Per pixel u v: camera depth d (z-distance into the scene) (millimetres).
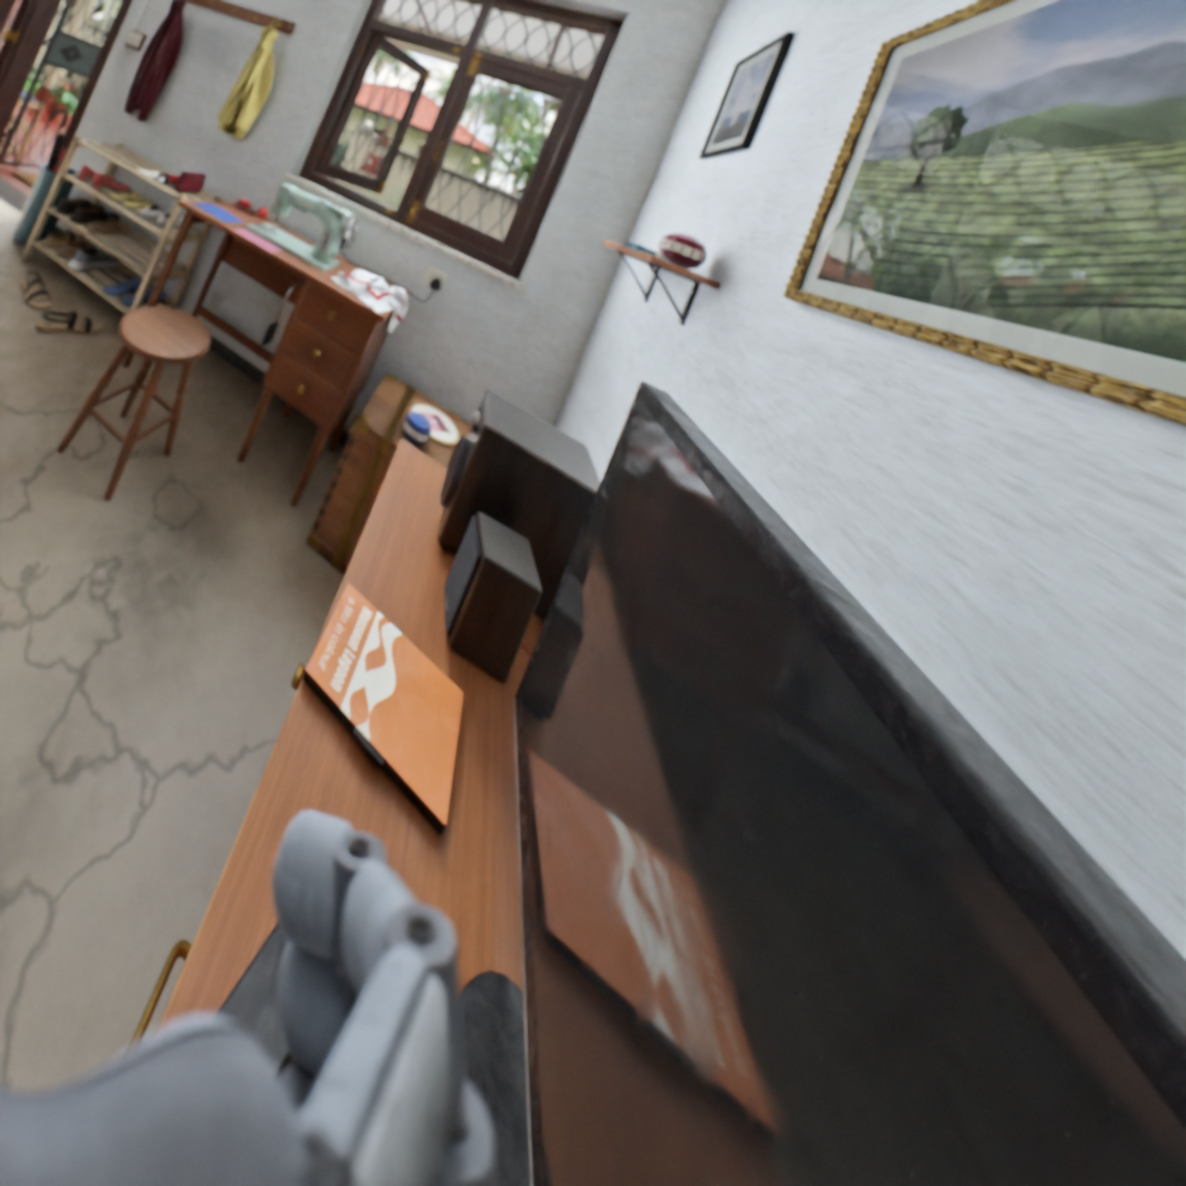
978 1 565
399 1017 63
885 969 161
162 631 987
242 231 1694
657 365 1037
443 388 1746
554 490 731
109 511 1195
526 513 739
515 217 1846
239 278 2136
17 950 590
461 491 777
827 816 194
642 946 251
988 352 412
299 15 2266
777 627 249
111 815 724
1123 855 262
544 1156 258
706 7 1651
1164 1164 106
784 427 618
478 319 1744
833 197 686
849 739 198
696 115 1443
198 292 2202
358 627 581
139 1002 590
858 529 473
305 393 1478
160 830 729
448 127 2004
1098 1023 120
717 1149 186
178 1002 306
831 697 211
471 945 379
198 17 2496
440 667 586
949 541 396
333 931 83
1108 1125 114
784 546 270
